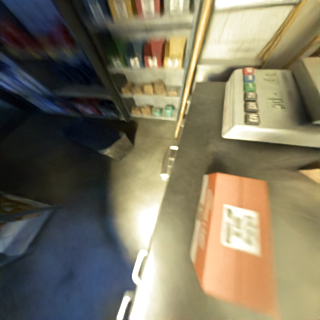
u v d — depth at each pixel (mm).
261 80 213
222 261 100
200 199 167
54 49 730
